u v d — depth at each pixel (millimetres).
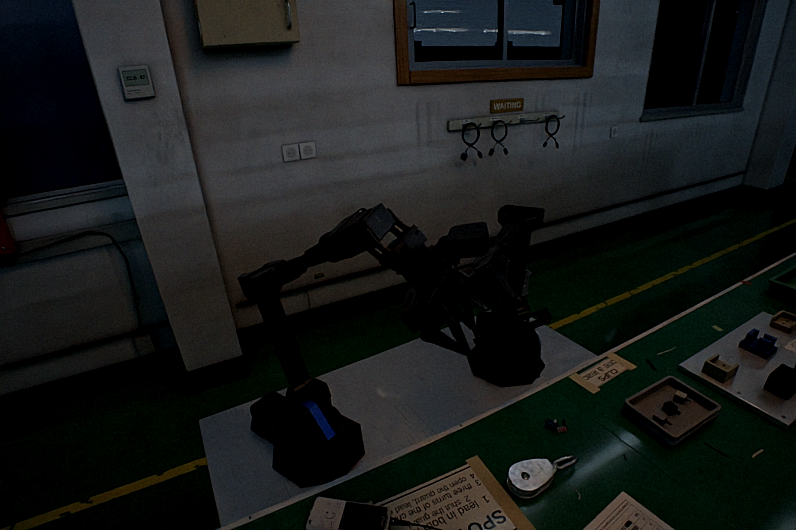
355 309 2636
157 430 1825
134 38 1418
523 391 1044
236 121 1929
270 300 800
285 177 2139
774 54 3874
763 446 660
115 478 1587
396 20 2069
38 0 1463
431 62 2298
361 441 919
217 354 2038
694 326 996
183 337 1925
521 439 727
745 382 784
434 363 1173
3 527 1390
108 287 1932
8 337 1800
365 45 2065
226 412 1033
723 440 680
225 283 2200
